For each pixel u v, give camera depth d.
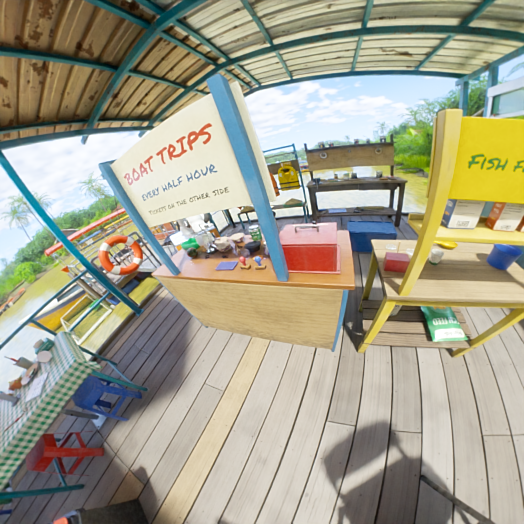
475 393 0.493
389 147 1.744
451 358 0.725
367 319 1.037
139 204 0.670
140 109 1.351
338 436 0.628
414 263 0.420
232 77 1.302
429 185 0.281
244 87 1.676
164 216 0.682
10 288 15.800
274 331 1.108
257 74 1.353
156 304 2.150
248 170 0.397
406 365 0.833
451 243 0.626
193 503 0.398
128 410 0.961
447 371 0.678
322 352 1.128
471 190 0.234
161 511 0.339
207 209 0.586
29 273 17.581
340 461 0.507
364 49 0.723
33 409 0.400
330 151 2.142
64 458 0.534
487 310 0.824
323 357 1.093
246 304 0.937
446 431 0.425
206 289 0.963
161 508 0.355
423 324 0.839
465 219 0.301
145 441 0.738
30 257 20.331
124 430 0.808
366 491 0.338
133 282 3.772
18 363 0.590
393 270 0.631
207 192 0.529
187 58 0.797
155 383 1.172
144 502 0.374
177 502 0.395
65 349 0.776
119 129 1.389
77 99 0.708
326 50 0.825
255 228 0.987
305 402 0.860
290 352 1.211
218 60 0.945
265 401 0.926
